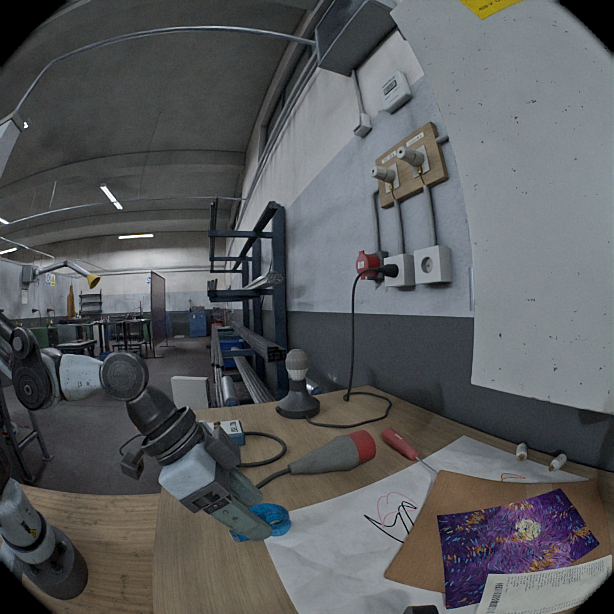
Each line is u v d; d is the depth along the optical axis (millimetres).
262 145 2835
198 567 145
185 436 191
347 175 902
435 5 152
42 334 2657
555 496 152
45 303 3363
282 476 344
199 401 2243
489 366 262
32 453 755
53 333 2927
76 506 225
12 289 2119
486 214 251
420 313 616
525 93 134
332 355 1099
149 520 284
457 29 158
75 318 4461
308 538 212
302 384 602
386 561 164
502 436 371
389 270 620
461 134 254
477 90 198
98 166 2954
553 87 91
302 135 1339
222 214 6985
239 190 4883
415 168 548
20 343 94
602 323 121
